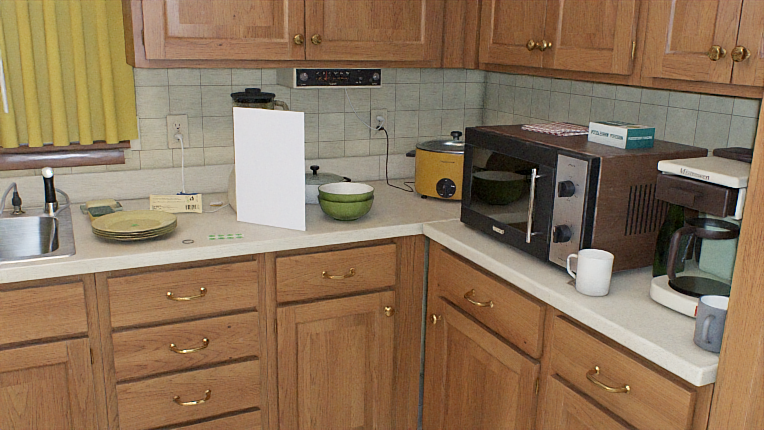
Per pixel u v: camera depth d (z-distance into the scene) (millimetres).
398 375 2288
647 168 1637
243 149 2033
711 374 1239
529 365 1722
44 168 2090
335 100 2580
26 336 1725
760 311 1126
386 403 2270
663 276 1576
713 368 1239
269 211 2048
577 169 1595
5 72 2021
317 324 2089
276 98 2480
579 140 1798
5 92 2014
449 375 2109
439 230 2053
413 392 2334
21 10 1999
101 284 1793
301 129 1940
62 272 1705
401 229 2106
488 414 1922
